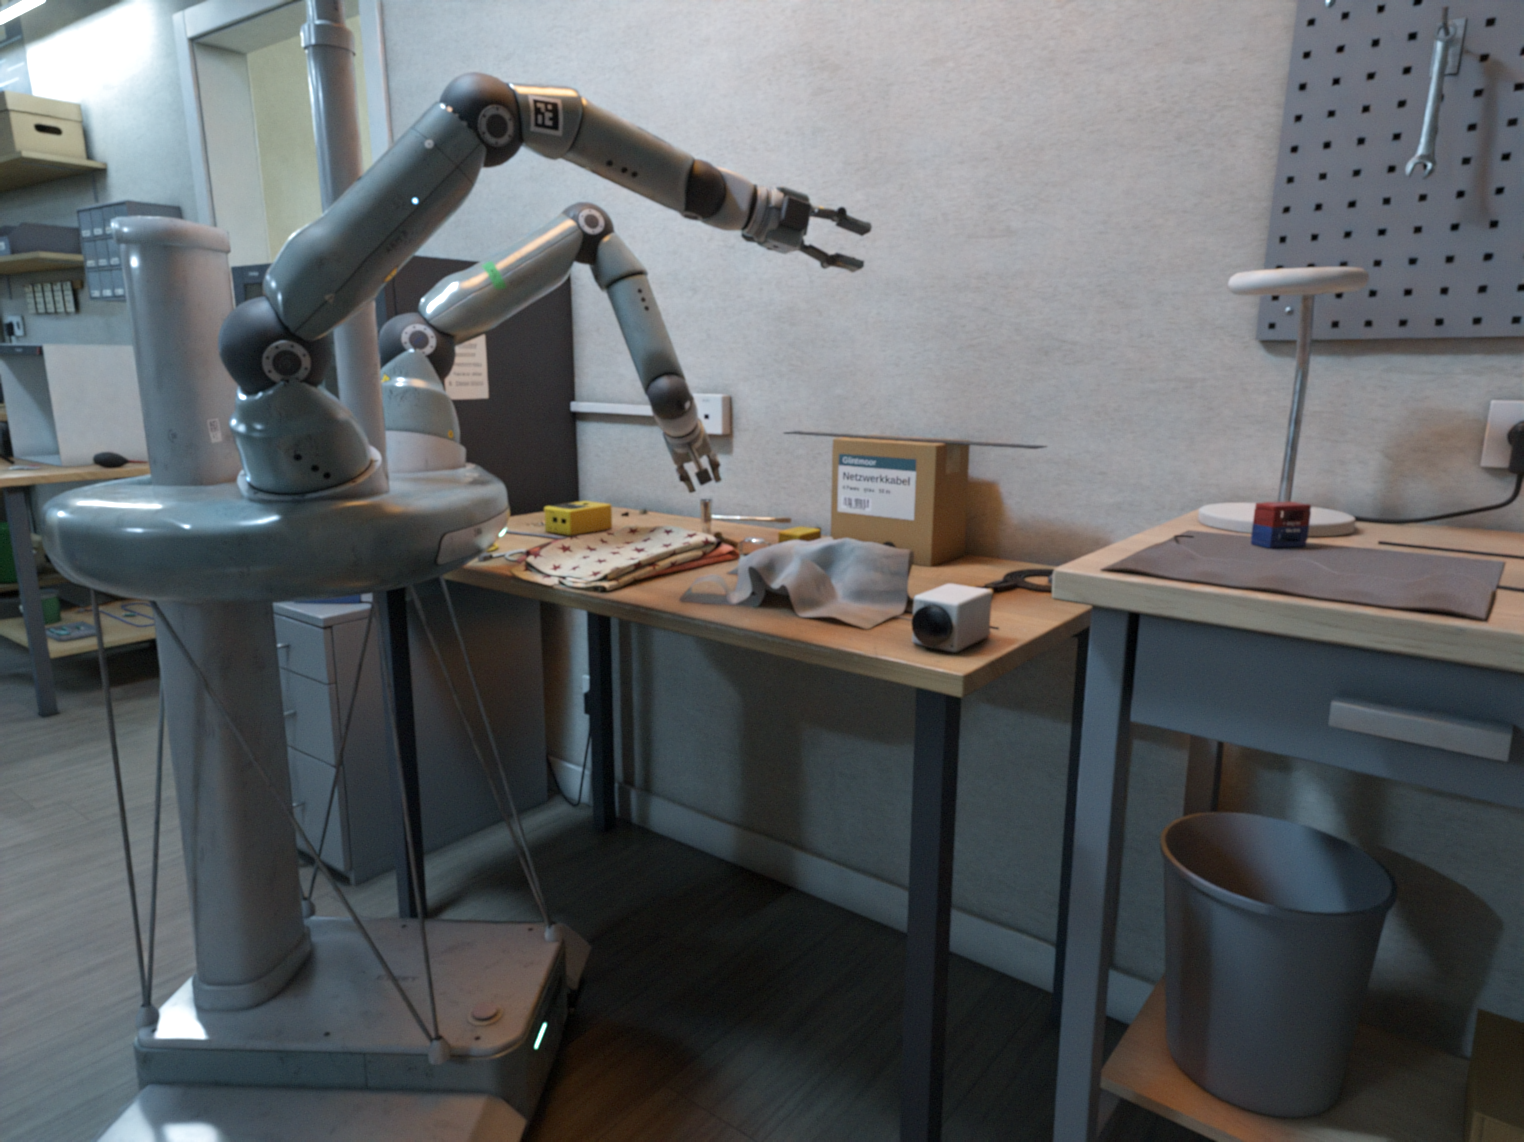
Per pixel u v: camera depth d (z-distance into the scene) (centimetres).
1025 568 163.3
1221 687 100.8
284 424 108.0
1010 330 165.8
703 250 202.7
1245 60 139.2
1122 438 157.6
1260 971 123.1
